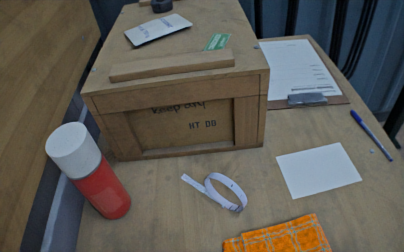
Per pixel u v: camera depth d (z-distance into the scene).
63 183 0.437
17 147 0.350
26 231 0.632
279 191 0.462
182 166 0.531
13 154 0.339
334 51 1.123
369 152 0.488
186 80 0.408
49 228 0.375
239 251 0.389
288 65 0.723
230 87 0.421
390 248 0.351
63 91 0.513
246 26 0.506
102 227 0.454
